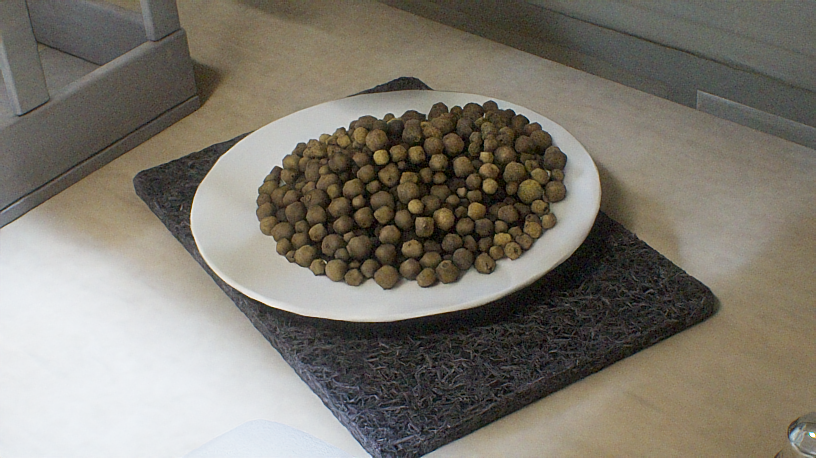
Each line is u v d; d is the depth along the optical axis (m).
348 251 0.442
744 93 0.551
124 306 0.465
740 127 0.527
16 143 0.500
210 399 0.425
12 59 0.488
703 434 0.399
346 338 0.436
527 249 0.447
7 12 0.480
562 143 0.492
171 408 0.423
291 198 0.464
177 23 0.542
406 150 0.466
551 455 0.397
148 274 0.478
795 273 0.455
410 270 0.437
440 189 0.457
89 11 0.572
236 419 0.417
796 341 0.428
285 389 0.427
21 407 0.428
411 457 0.398
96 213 0.510
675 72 0.569
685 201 0.491
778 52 0.530
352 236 0.446
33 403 0.429
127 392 0.431
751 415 0.404
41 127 0.506
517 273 0.436
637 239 0.465
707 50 0.552
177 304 0.464
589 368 0.421
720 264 0.461
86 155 0.527
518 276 0.434
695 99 0.569
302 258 0.445
